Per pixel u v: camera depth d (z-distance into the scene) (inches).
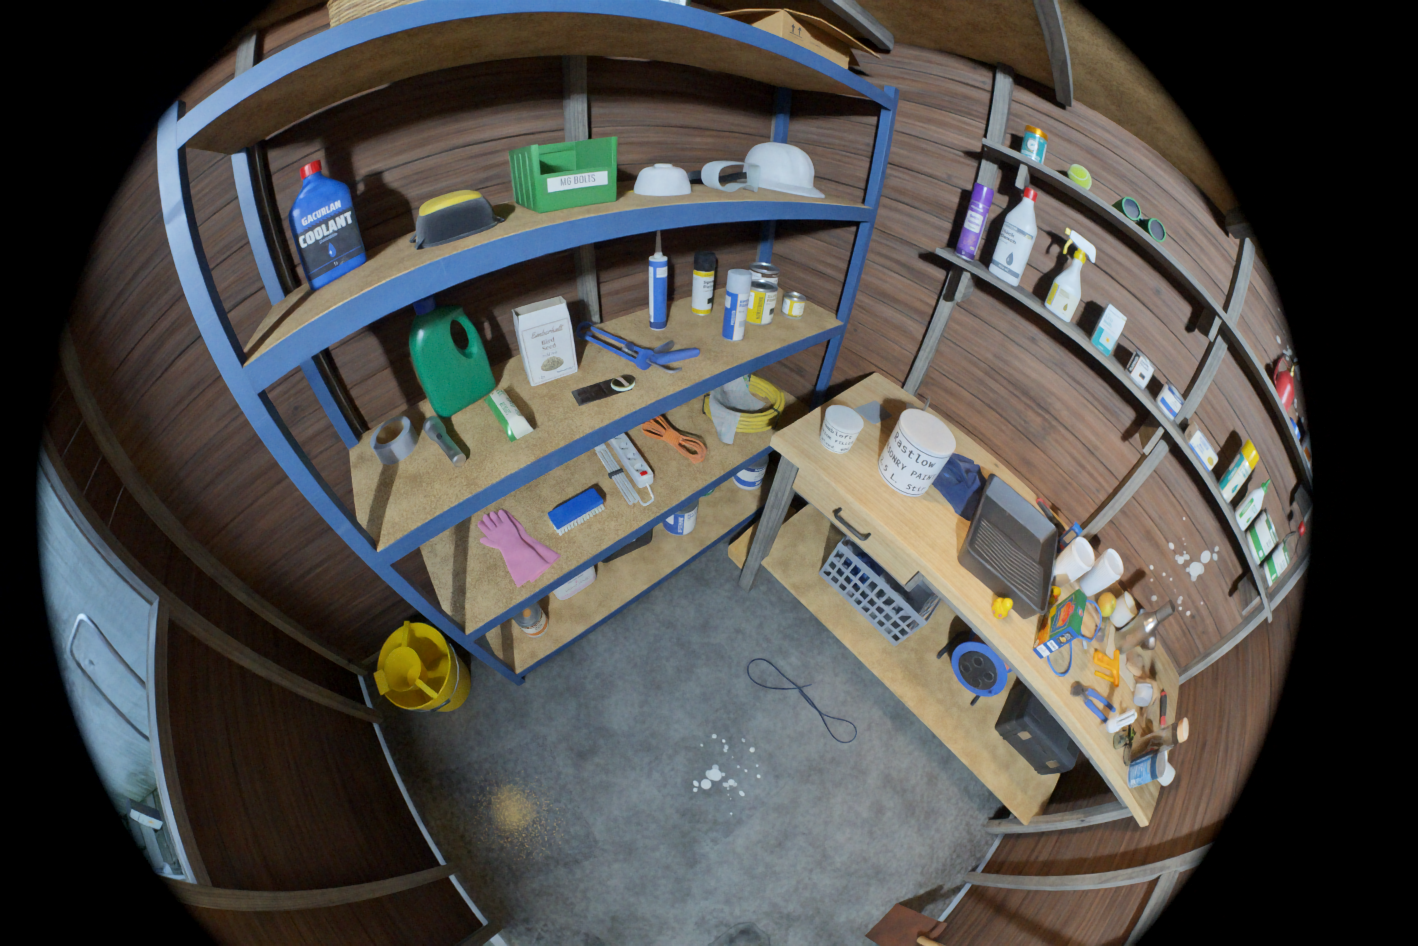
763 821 41.13
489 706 50.04
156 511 13.43
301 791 19.58
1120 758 13.64
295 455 15.01
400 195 20.85
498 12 6.40
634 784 44.64
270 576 30.43
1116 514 25.94
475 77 16.49
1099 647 21.88
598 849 38.15
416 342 25.53
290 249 16.53
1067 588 26.65
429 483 27.16
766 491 71.88
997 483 32.86
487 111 19.86
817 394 57.04
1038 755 30.35
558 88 21.57
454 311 26.88
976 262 27.43
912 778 42.85
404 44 6.88
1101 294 18.73
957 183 25.69
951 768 42.69
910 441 30.35
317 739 28.31
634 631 59.37
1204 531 13.33
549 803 41.87
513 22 9.10
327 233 13.98
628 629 59.54
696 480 50.50
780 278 54.06
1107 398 23.13
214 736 12.10
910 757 45.11
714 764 46.72
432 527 25.52
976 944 14.55
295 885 9.05
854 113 28.53
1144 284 13.23
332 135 12.42
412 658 45.65
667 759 47.13
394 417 29.52
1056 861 16.68
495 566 41.65
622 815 41.65
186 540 17.92
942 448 29.46
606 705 51.80
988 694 35.92
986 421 38.78
